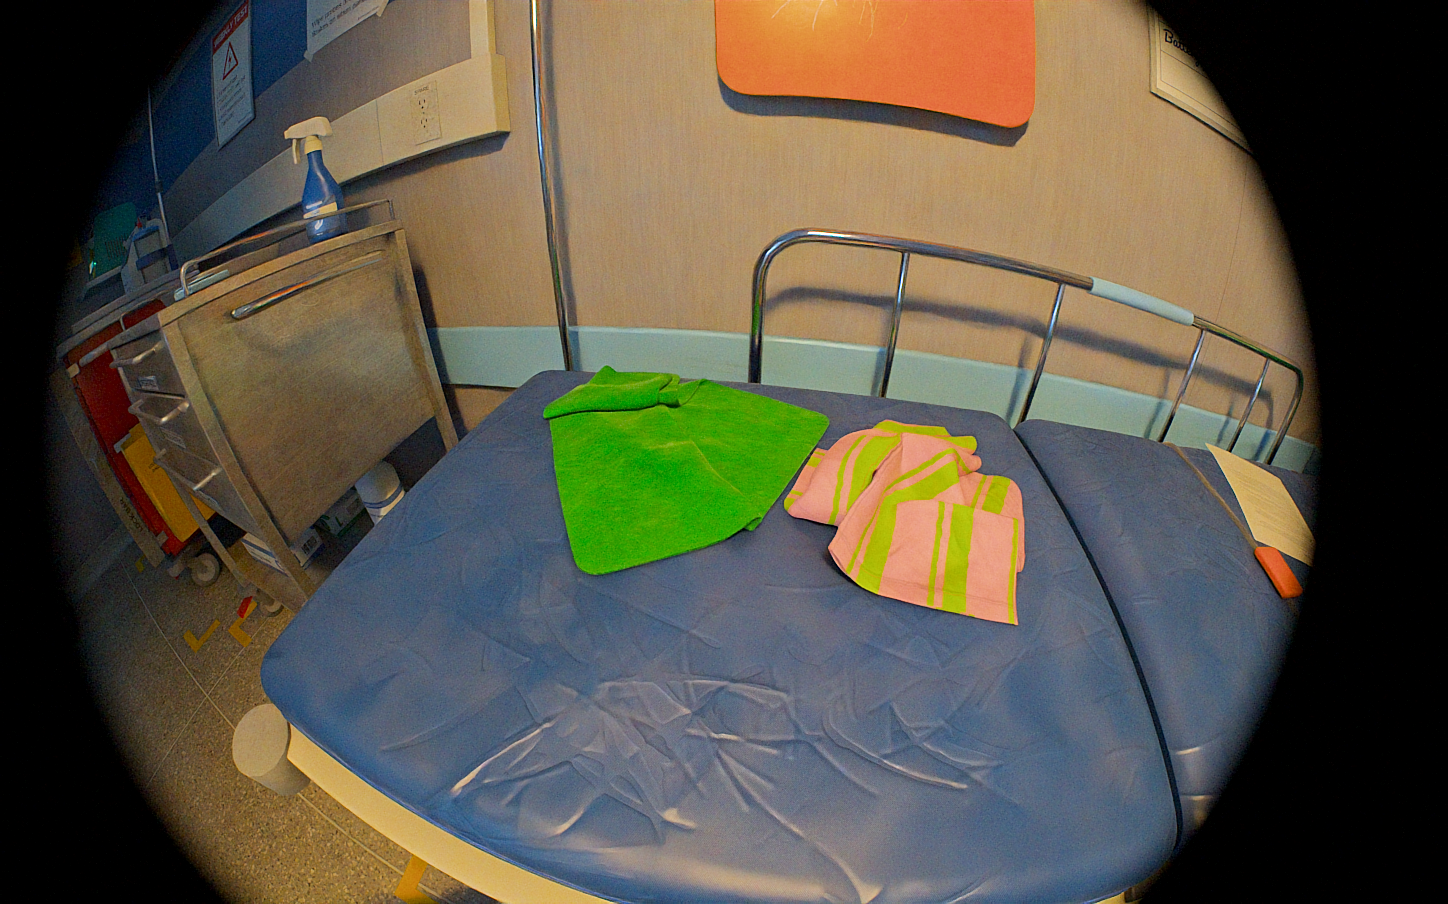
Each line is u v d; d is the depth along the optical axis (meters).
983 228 0.557
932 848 0.147
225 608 0.912
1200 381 0.515
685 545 0.340
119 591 0.829
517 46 0.548
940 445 0.354
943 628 0.262
